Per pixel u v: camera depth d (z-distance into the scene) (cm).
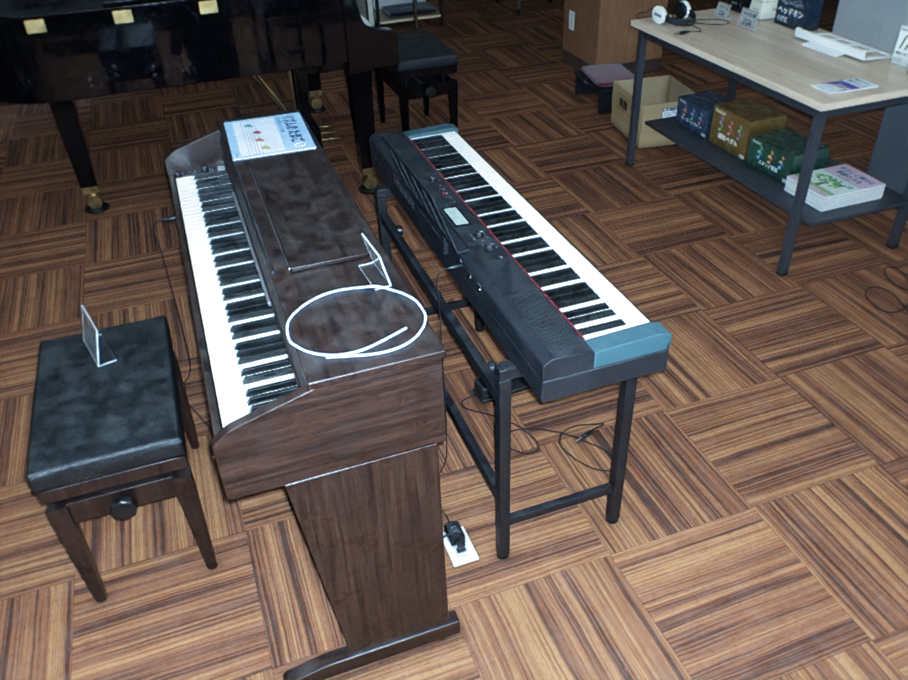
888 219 355.8
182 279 332.8
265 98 518.3
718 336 287.5
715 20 367.5
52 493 177.9
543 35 619.2
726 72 323.0
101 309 315.8
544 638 190.0
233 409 148.9
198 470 240.1
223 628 195.1
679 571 204.5
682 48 341.0
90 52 313.2
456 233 195.7
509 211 208.8
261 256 178.5
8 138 474.0
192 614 198.7
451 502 226.3
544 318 166.8
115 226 374.8
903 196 322.7
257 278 187.7
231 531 220.2
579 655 186.1
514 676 182.3
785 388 262.6
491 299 175.9
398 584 173.1
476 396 264.3
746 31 350.9
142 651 190.6
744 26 356.6
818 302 303.4
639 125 424.0
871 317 294.1
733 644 187.1
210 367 162.2
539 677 181.9
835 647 185.6
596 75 477.2
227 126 234.2
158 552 215.0
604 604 197.2
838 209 317.8
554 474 234.0
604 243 346.3
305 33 337.5
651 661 184.2
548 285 180.5
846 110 283.9
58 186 414.5
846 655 183.9
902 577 200.8
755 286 314.0
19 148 460.2
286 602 200.6
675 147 430.3
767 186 337.0
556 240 197.5
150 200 397.0
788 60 315.2
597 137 445.4
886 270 320.6
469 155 243.2
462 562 208.2
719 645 187.0
